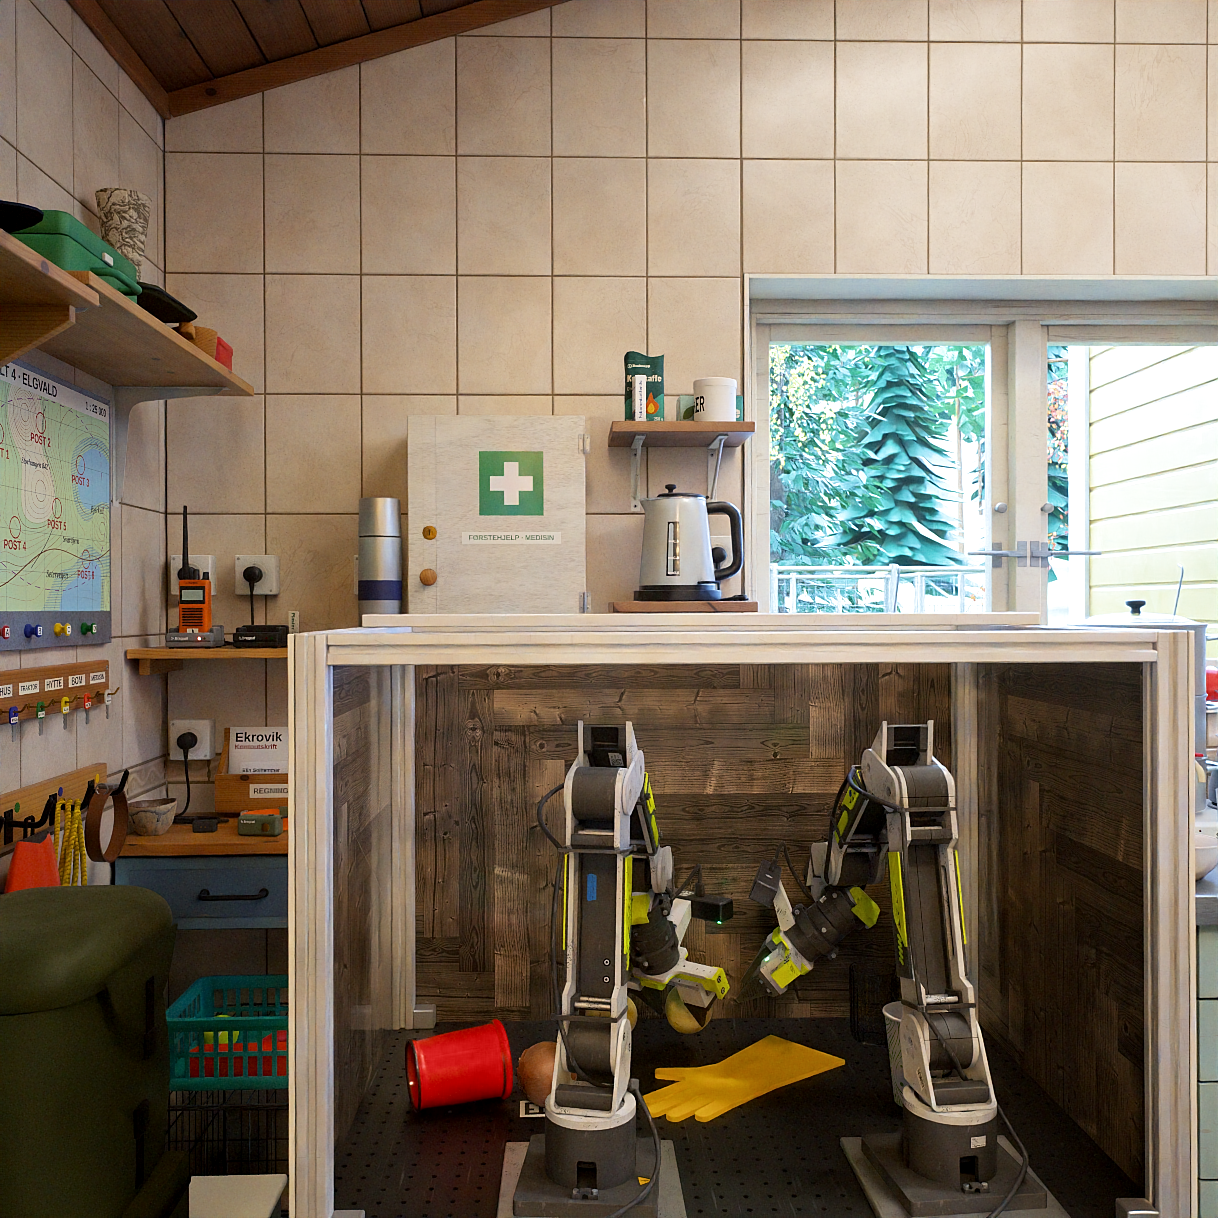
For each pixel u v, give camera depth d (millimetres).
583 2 2498
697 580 2301
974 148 2528
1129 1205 1111
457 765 1677
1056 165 2534
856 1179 1214
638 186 2503
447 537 2314
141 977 1295
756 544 2682
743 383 2518
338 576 2483
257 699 2478
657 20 2504
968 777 1674
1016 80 2530
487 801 1679
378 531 2269
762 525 2733
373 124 2483
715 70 2508
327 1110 1078
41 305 1458
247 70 2458
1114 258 2541
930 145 2524
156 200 2422
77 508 1992
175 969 2473
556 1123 1156
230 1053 1993
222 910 2160
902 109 2522
